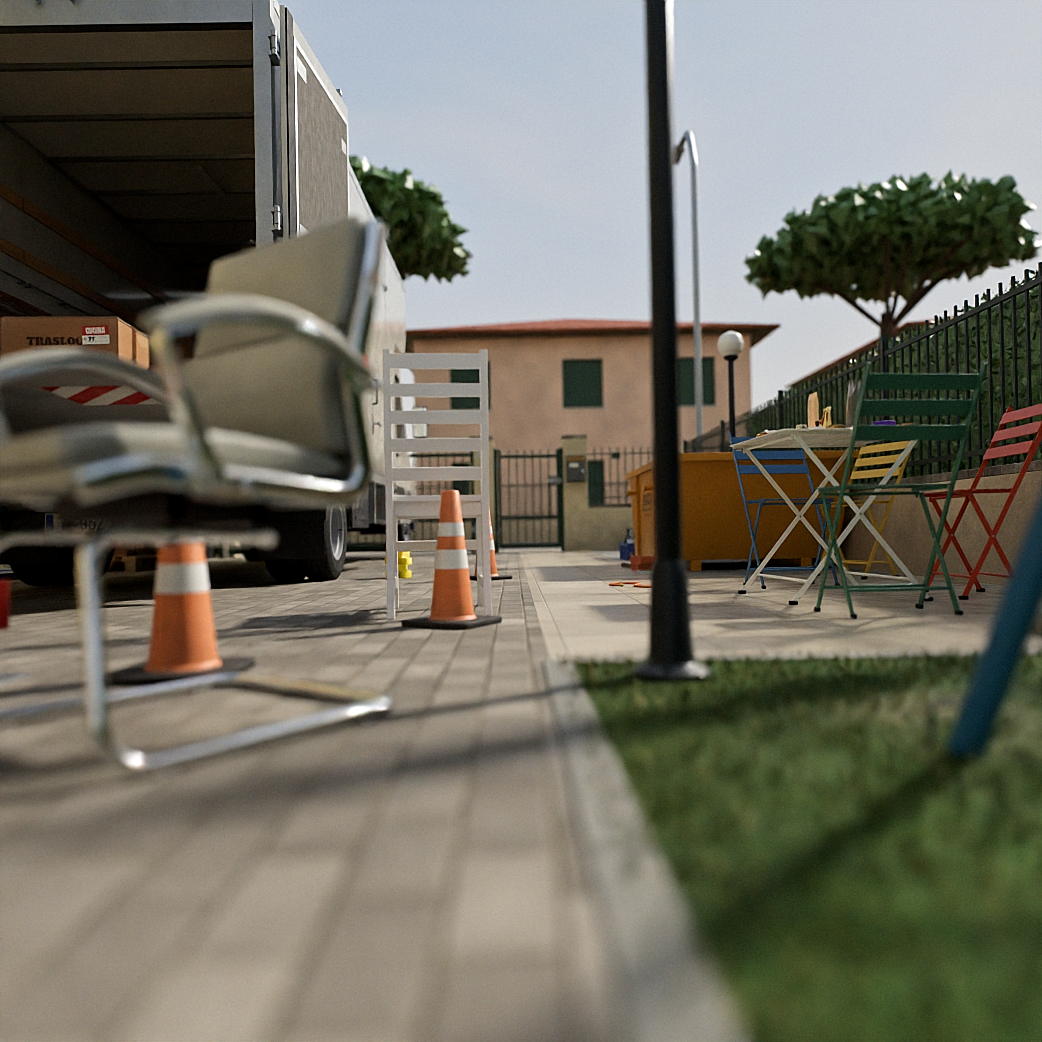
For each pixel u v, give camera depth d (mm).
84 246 6531
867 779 1051
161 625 1870
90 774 1137
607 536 12090
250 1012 563
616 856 807
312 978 605
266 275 1572
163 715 1503
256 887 763
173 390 1122
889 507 4904
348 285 1461
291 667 2017
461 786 1053
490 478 12091
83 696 1697
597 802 967
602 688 1674
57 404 3152
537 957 629
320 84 4755
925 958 617
